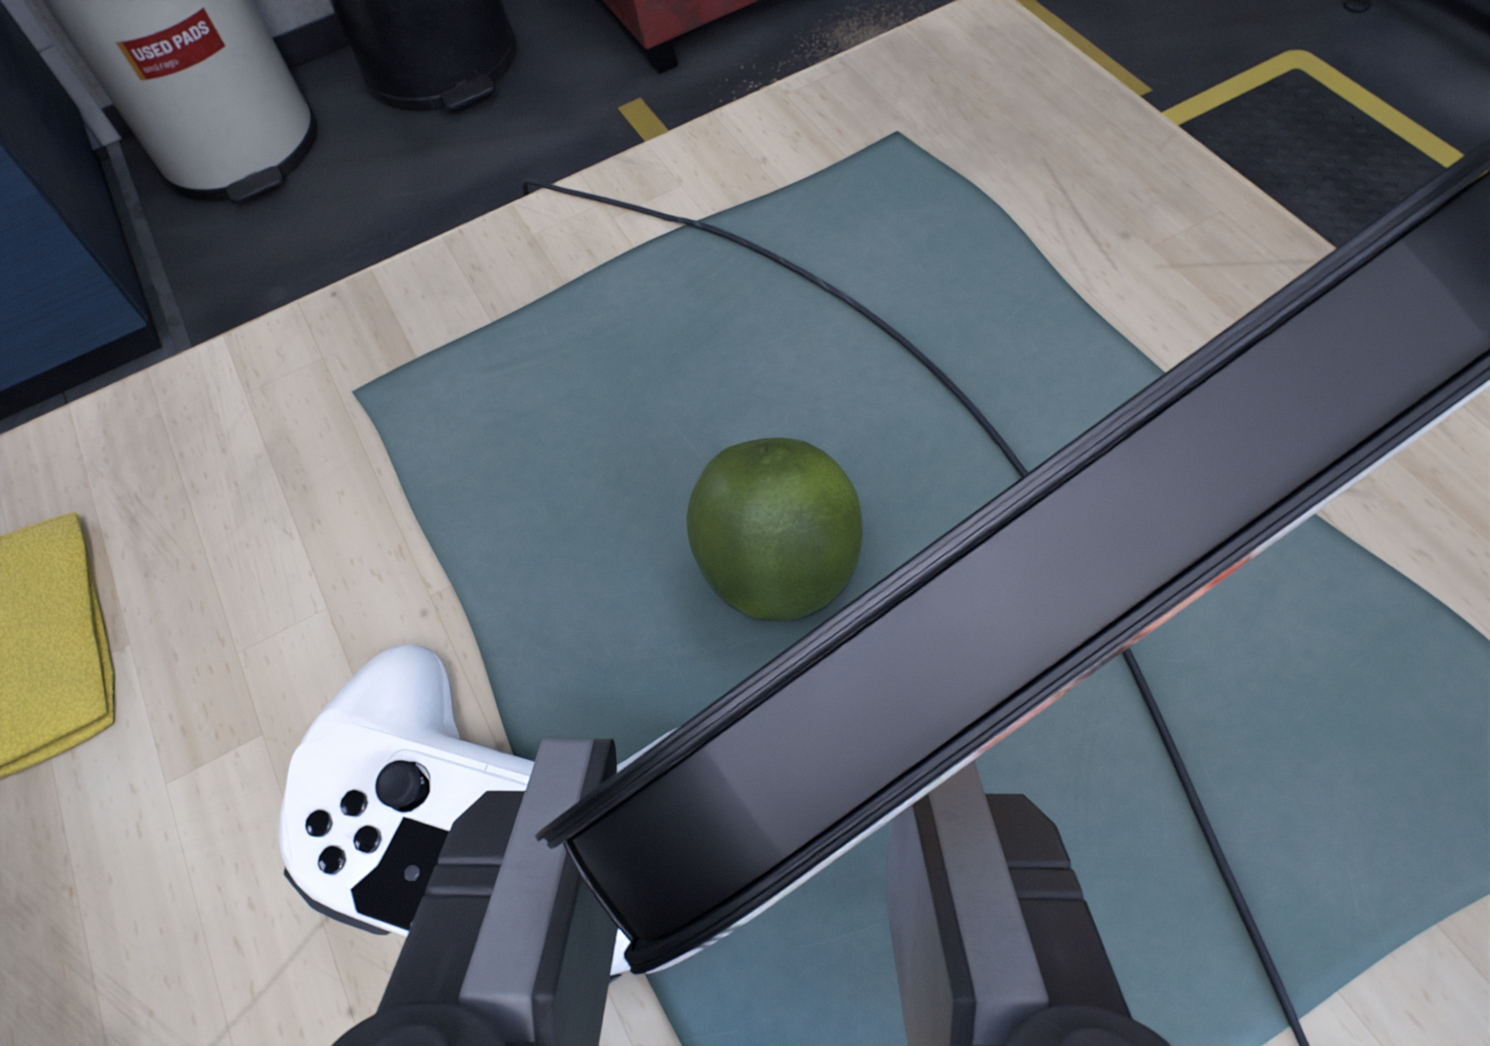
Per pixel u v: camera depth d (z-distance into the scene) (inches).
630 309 24.00
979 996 3.26
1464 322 2.87
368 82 85.82
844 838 2.85
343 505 22.25
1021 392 21.62
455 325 24.53
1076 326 22.25
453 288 25.15
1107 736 17.83
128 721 20.22
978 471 20.78
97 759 19.88
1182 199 23.90
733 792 2.93
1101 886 16.63
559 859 3.80
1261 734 17.55
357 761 17.11
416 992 3.47
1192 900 16.35
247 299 76.12
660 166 26.50
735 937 16.83
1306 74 75.05
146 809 19.25
